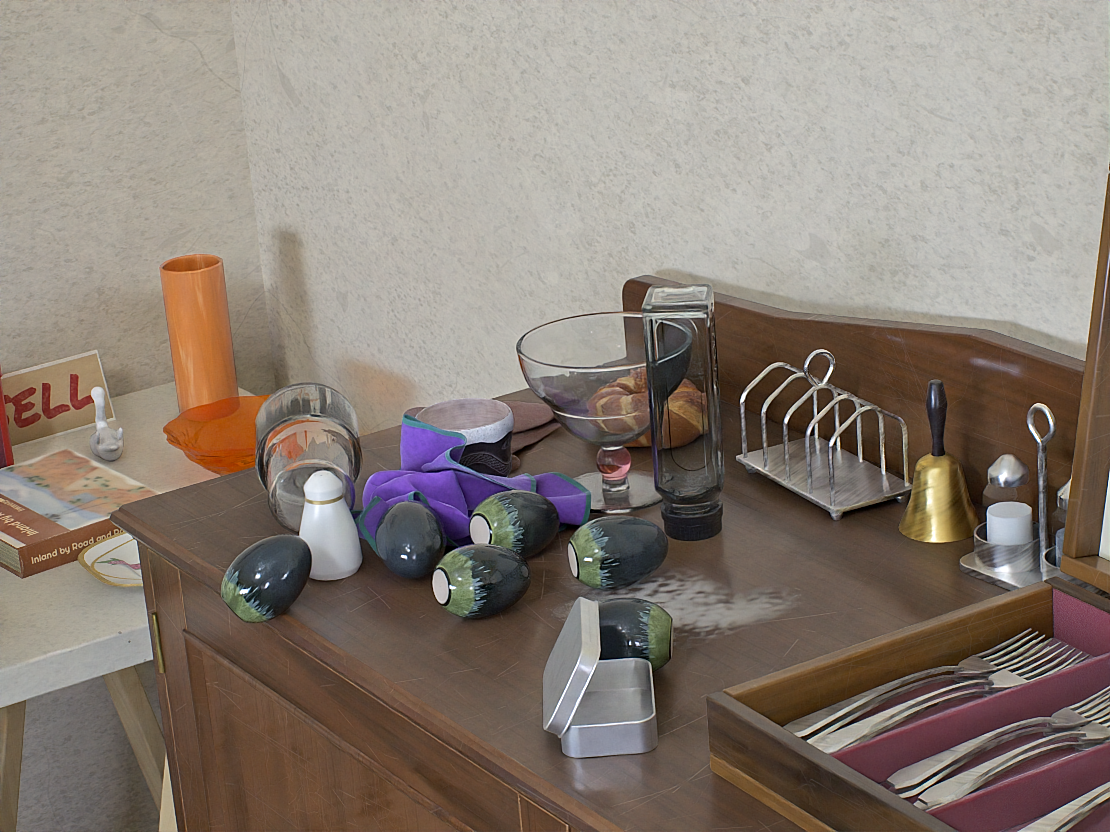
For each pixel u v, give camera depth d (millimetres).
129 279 3001
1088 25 1879
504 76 2541
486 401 2148
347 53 2788
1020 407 1970
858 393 2128
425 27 2642
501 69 2543
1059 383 1928
